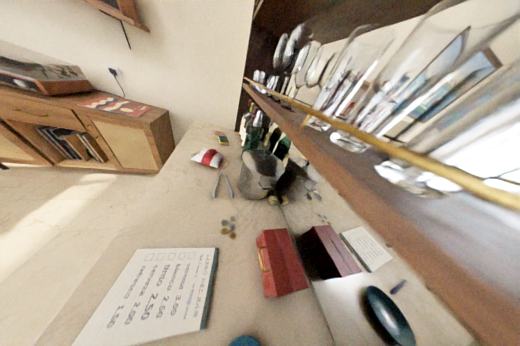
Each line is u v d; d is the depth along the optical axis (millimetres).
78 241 905
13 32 905
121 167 1226
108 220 1037
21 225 900
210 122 1494
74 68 1036
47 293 732
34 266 788
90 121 925
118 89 1154
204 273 293
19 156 1023
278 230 360
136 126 994
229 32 1030
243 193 518
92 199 1121
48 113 863
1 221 894
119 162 1191
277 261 295
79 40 950
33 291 729
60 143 1090
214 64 1142
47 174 1179
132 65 1065
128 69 1077
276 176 417
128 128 1000
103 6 747
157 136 1139
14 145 968
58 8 863
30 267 782
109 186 1245
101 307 226
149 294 248
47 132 1016
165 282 265
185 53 1065
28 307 694
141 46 1004
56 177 1180
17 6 849
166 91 1216
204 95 1291
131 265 270
